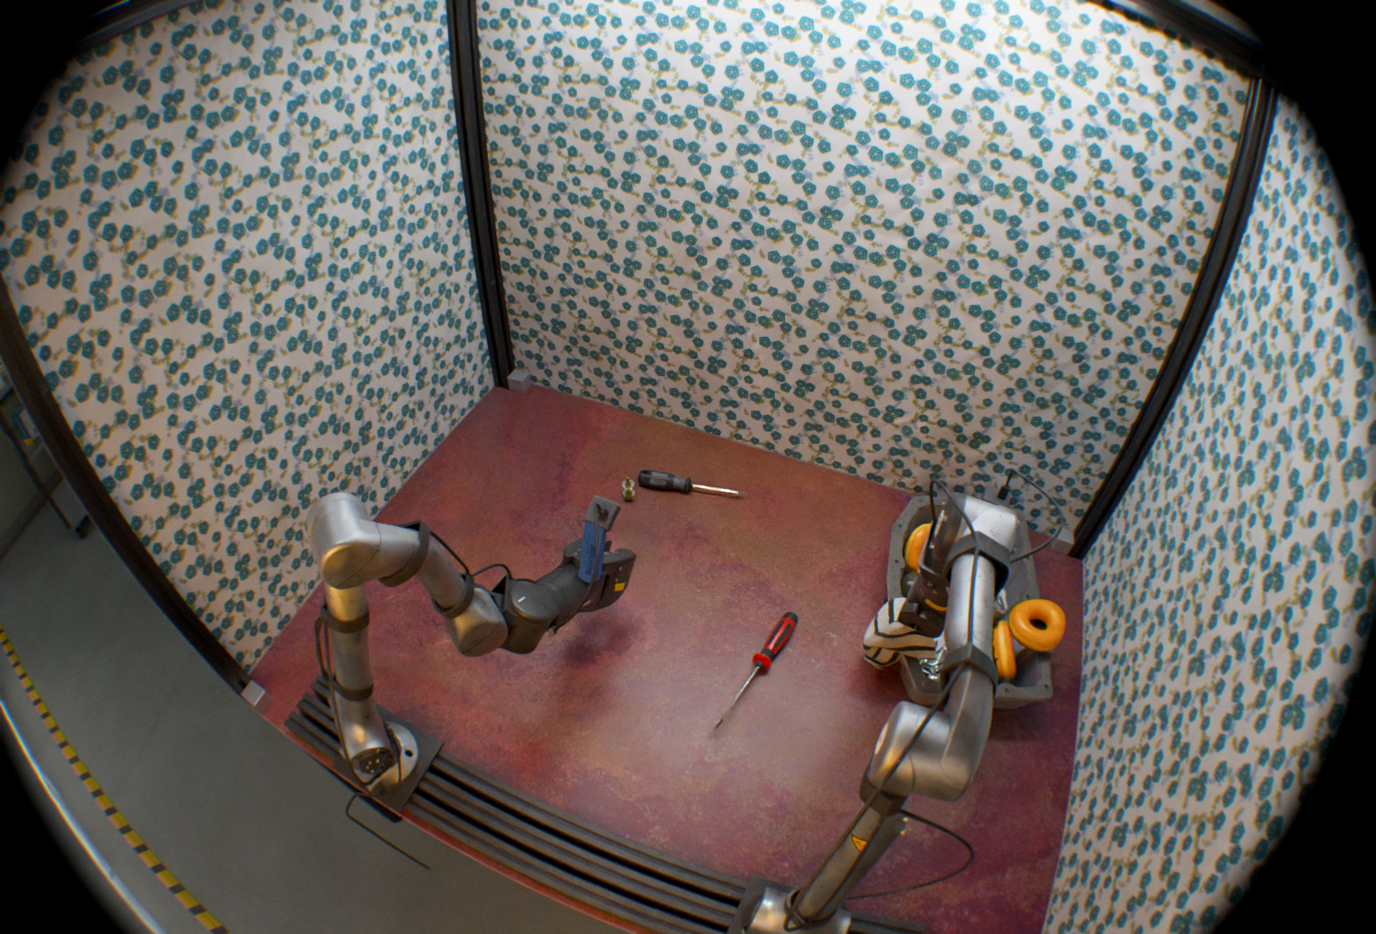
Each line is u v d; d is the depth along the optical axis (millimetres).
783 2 770
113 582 1859
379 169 941
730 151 971
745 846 791
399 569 597
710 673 997
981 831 774
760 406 1289
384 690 948
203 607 816
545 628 790
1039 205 811
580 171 1097
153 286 613
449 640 1025
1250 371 595
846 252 1008
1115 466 1003
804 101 867
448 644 1020
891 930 657
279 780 1448
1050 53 652
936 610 718
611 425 1408
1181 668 615
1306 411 445
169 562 738
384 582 599
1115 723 747
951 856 752
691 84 915
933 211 899
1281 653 402
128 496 648
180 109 545
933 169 855
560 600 833
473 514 1224
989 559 516
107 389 582
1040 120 727
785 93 870
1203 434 722
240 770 1445
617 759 890
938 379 1085
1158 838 490
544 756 888
